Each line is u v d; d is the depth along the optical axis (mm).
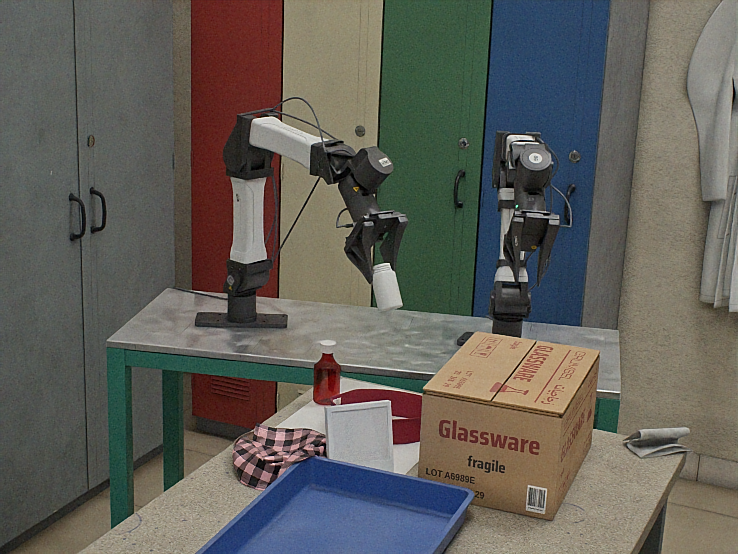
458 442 1913
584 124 3300
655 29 3633
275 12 3610
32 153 3127
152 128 3592
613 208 3596
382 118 3548
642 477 2049
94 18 3269
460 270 3562
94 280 3451
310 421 2217
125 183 3513
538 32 3292
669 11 3603
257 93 3702
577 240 3389
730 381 3798
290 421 2214
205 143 3824
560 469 1889
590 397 2071
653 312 3849
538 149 2232
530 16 3290
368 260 2335
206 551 1673
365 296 3717
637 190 3775
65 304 3348
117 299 3566
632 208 3795
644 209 3780
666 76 3653
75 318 3398
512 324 2570
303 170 3700
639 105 3699
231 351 2537
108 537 1793
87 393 3497
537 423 1856
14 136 3056
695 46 3553
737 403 3806
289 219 3763
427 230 3575
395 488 1914
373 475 1925
